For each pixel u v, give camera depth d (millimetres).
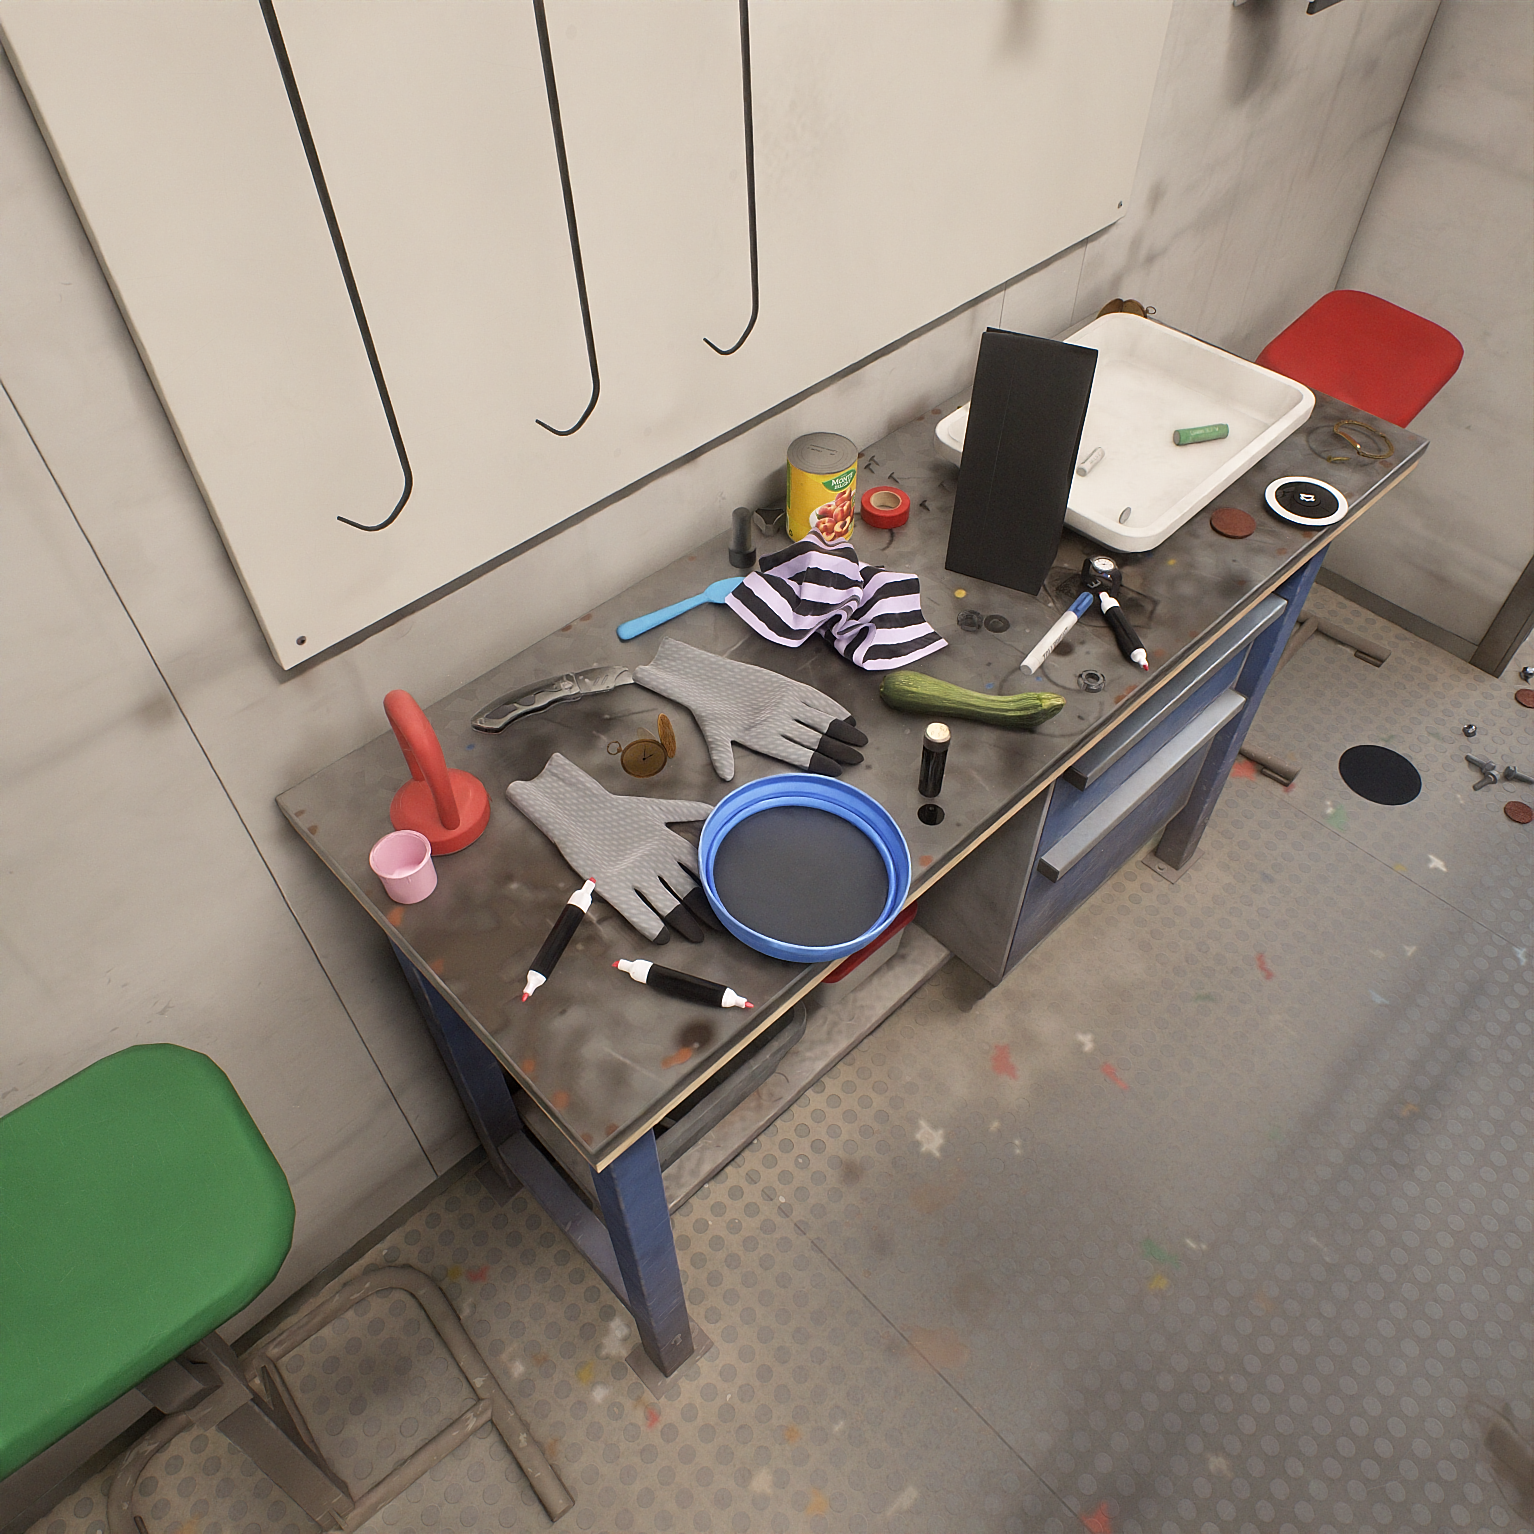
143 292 762
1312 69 1723
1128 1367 1592
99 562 863
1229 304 1966
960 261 1353
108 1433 1484
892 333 1338
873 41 1079
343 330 873
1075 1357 1600
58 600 854
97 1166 968
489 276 934
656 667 1201
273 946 1209
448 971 978
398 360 918
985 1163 1774
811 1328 1624
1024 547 1248
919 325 1365
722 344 1157
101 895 1024
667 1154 1474
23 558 821
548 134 902
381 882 1036
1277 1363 1596
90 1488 1502
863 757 1120
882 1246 1696
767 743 1123
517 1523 1477
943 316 1421
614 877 1015
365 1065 1437
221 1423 1242
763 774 1115
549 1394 1571
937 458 1441
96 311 767
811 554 1231
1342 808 2213
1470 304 2100
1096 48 1312
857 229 1202
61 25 657
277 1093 1347
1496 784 2251
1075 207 1456
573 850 1036
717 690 1180
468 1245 1697
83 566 853
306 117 773
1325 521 1341
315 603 989
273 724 1053
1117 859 1867
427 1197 1723
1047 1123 1815
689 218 1042
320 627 1006
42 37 654
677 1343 1489
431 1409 1560
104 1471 1514
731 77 991
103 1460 1508
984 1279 1666
